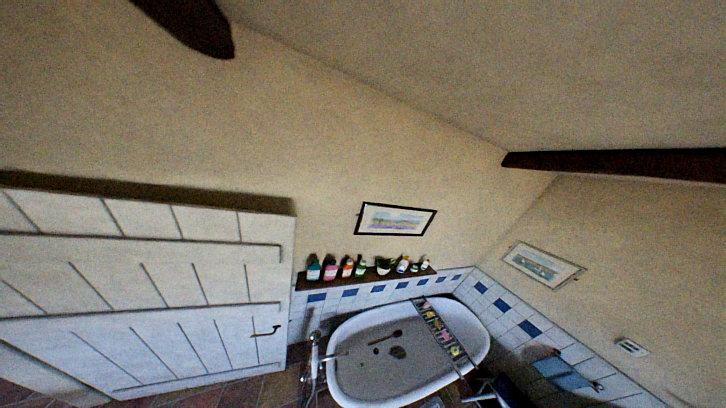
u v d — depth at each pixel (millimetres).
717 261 775
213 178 581
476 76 402
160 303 646
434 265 1547
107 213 433
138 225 467
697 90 305
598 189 1131
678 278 851
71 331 628
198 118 484
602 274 1070
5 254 419
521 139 745
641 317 929
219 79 454
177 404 1053
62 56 361
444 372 1351
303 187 706
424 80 467
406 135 723
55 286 513
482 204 1226
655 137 488
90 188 494
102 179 491
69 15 338
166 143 492
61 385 807
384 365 1405
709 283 784
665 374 849
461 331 1779
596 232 1115
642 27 229
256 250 584
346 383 1225
